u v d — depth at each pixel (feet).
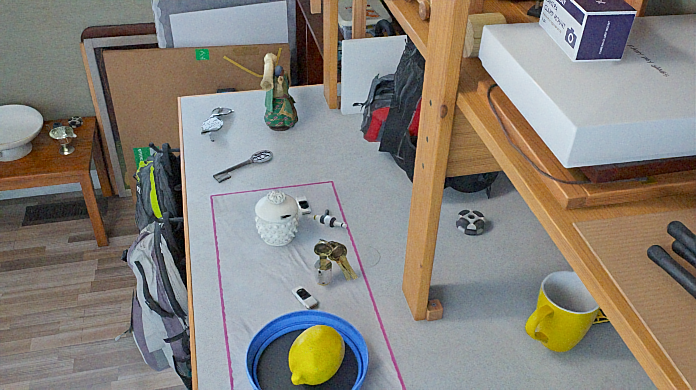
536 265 3.858
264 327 3.296
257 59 8.413
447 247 3.962
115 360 7.197
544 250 3.963
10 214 9.089
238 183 4.414
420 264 3.255
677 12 3.216
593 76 2.201
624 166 2.069
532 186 2.170
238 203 4.240
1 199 9.340
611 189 2.080
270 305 3.556
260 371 3.203
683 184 2.119
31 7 7.901
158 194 5.393
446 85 2.625
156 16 7.996
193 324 3.444
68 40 8.239
